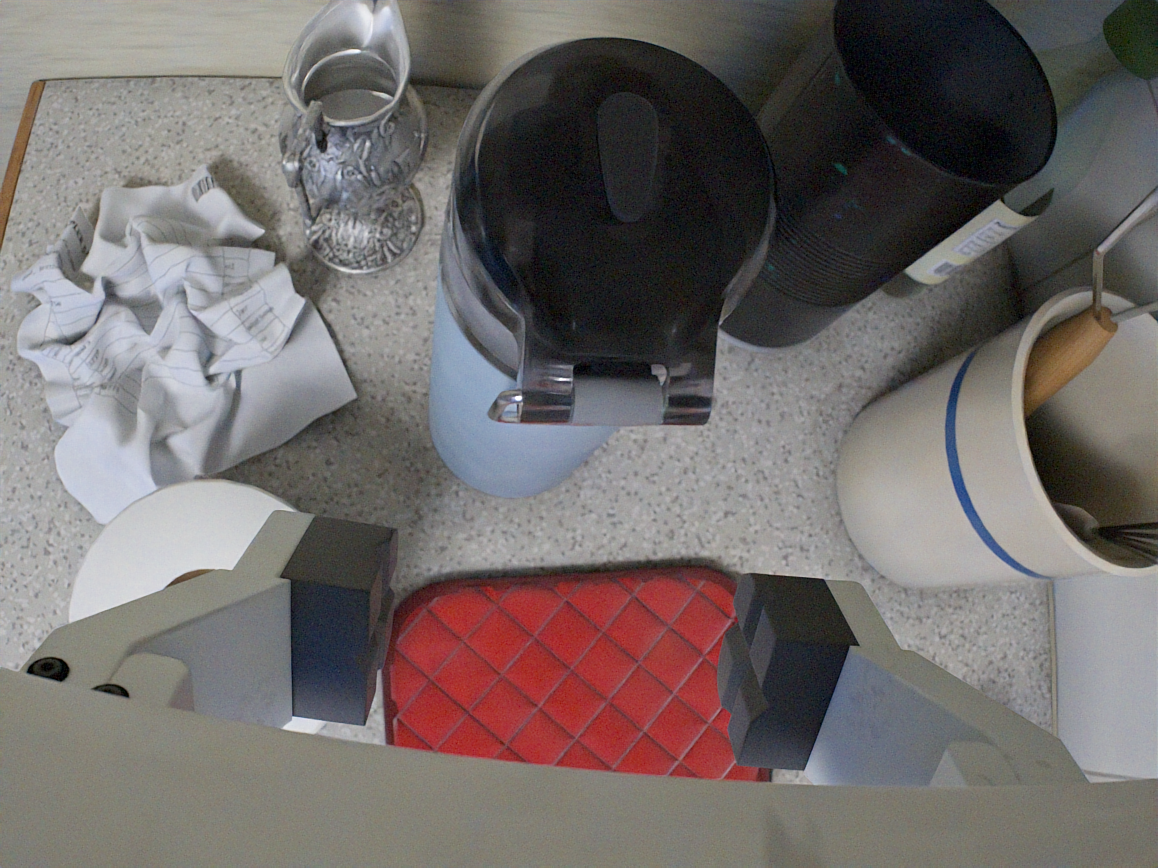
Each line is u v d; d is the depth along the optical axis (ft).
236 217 1.299
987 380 1.078
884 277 1.209
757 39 1.405
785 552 1.452
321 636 0.277
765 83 1.535
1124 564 0.981
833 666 0.286
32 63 1.336
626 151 0.606
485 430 0.948
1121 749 1.299
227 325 1.223
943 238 1.088
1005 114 1.064
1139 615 1.302
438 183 1.477
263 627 0.261
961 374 1.164
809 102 0.989
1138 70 0.932
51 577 1.202
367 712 0.293
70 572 1.211
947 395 1.178
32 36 1.262
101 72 1.400
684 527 1.426
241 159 1.415
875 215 1.025
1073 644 1.467
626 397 0.632
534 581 1.326
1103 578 1.404
